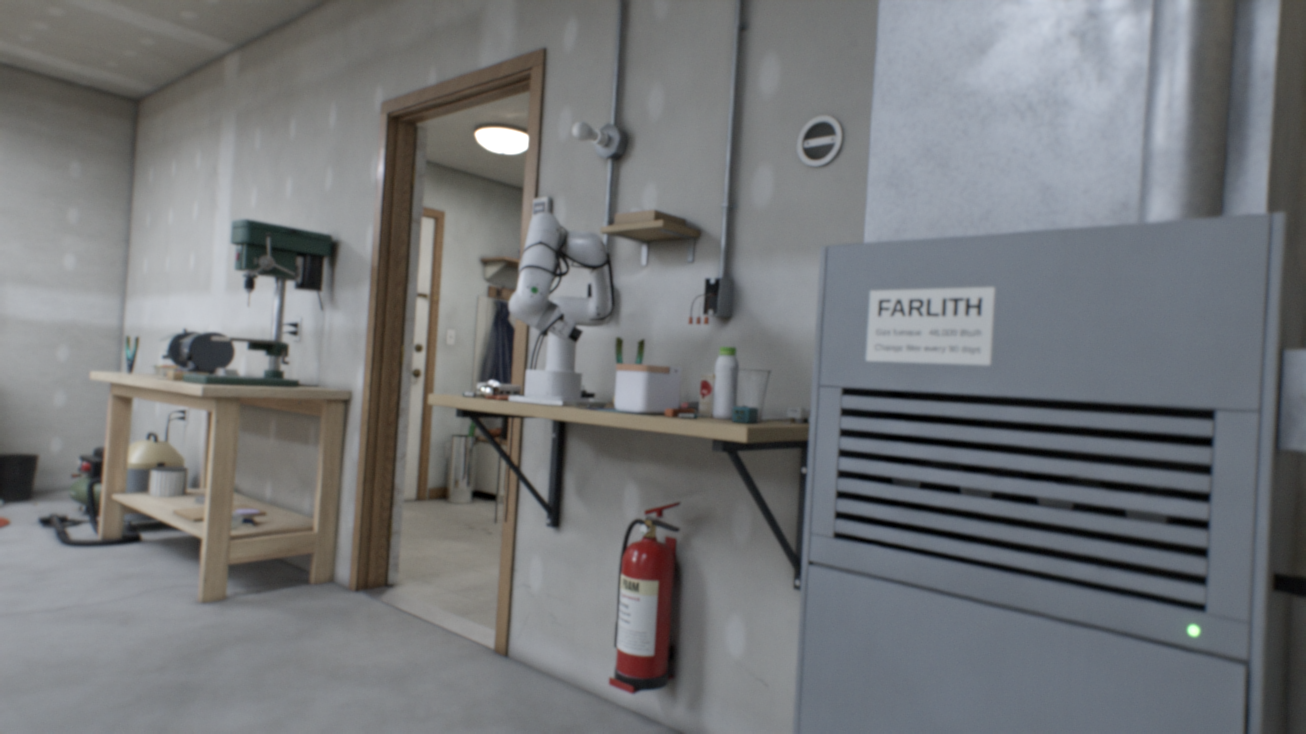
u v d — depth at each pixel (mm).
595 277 2040
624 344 2432
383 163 3382
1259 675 825
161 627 2811
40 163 5144
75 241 5295
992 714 985
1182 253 885
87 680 2341
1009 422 1249
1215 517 854
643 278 2394
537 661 2615
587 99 2594
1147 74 952
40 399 5187
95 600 3070
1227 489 849
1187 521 1094
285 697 2291
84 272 5338
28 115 5092
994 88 1124
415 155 3495
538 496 2514
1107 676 908
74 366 5316
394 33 3396
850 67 1978
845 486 1133
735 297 2169
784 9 2113
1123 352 916
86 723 2078
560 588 2562
